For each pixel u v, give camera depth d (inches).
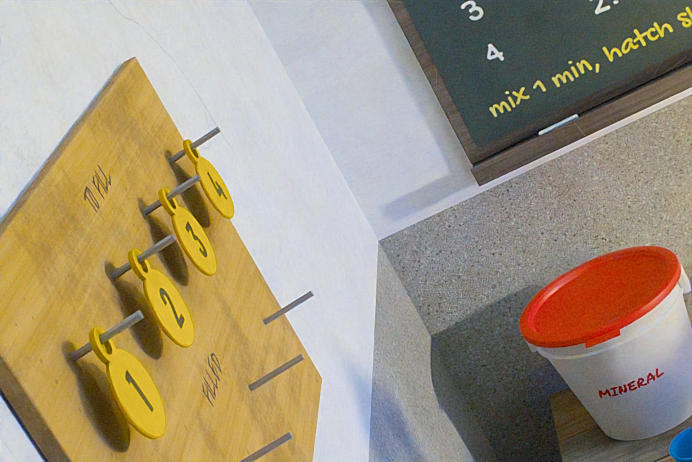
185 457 40.86
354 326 70.90
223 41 72.08
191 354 45.16
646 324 76.85
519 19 81.49
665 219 85.92
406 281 87.89
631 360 77.42
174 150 53.36
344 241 77.73
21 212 37.85
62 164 42.13
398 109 84.22
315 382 57.17
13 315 34.67
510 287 87.78
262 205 64.63
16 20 45.84
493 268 87.39
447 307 88.38
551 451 91.49
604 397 79.18
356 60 83.31
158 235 47.33
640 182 85.19
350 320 70.67
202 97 63.28
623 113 81.13
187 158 54.48
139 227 45.94
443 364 88.87
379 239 87.03
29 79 44.58
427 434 75.47
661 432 79.72
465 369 89.76
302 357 48.52
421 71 83.39
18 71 44.02
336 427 59.58
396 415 70.75
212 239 52.80
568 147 84.62
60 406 34.84
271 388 51.38
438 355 88.65
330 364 63.26
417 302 88.34
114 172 46.06
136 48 57.09
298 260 66.29
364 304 75.32
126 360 37.26
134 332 41.50
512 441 91.35
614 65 82.19
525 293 87.87
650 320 76.89
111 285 41.46
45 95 45.26
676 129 84.01
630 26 81.39
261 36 81.66
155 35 60.61
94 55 51.69
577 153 84.73
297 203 71.31
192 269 49.05
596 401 79.80
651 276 79.69
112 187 45.26
